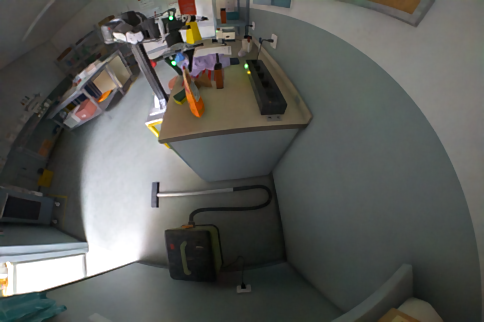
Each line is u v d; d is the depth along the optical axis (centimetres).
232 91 54.3
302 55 38.0
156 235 89.7
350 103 24.2
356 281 17.1
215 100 51.7
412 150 9.9
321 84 33.8
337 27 17.3
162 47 212.3
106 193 101.7
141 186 109.0
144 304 25.4
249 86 56.2
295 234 66.4
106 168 115.6
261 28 67.7
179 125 46.1
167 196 106.4
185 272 48.0
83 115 119.7
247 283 56.0
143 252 80.3
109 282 29.8
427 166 7.0
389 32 6.8
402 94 9.8
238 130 46.4
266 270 70.7
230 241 91.9
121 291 27.6
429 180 6.6
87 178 107.1
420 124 7.7
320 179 43.4
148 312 21.4
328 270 31.1
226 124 46.0
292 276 54.1
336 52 22.2
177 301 34.5
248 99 51.9
